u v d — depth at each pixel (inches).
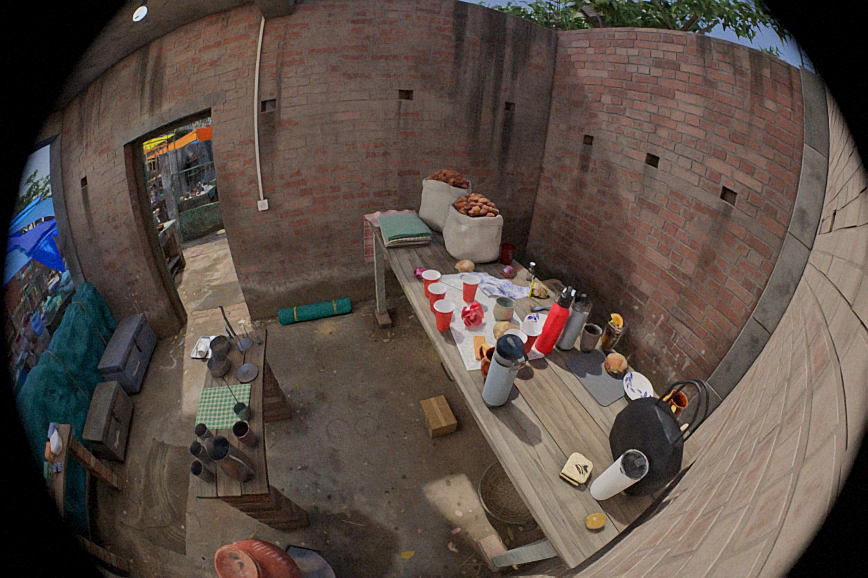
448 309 45.23
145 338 68.10
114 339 54.52
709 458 21.38
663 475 18.63
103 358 46.21
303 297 104.29
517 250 132.14
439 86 77.44
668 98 48.88
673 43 35.84
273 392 60.97
